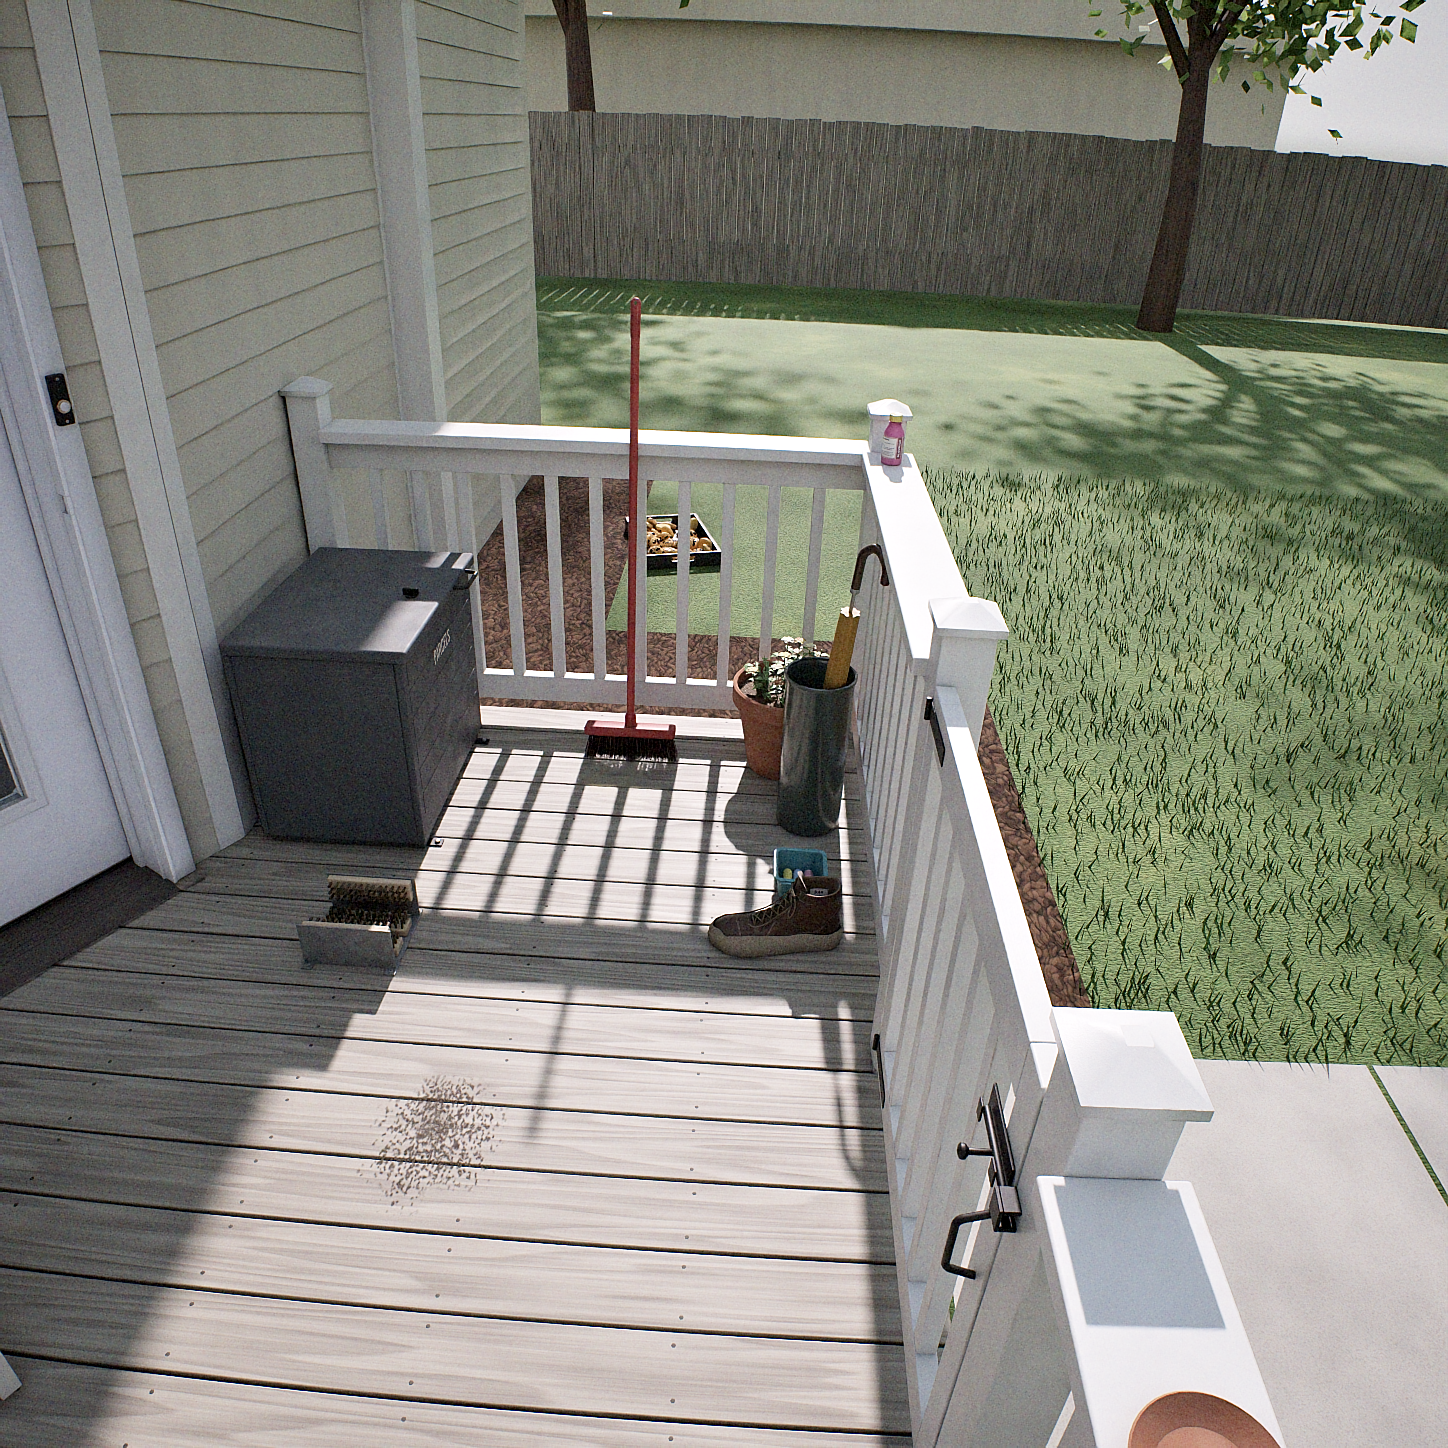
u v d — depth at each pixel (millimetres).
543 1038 2226
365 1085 2097
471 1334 1669
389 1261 1773
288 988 2318
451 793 3000
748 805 3001
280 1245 1787
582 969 2411
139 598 2335
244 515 2700
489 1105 2078
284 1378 1590
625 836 2855
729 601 3141
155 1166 1908
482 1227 1838
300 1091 2088
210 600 2550
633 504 2898
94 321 2058
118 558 2264
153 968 2352
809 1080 2153
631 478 2872
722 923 2473
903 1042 1840
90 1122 1983
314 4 2856
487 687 3327
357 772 2635
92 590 2201
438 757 2815
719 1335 1698
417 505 3032
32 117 1849
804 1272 1787
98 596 2224
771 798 3035
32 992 2267
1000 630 1639
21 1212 1807
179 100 2233
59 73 1854
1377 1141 2045
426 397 3820
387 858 2734
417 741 2629
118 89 2014
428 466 2970
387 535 3085
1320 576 4740
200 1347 1623
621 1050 2206
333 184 3092
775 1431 1557
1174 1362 767
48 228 1933
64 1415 1516
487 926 2523
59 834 2471
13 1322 1633
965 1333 1226
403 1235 1817
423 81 3478
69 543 2163
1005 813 3011
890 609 2537
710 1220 1868
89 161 1951
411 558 2943
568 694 3326
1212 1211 1905
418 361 3755
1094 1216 875
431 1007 2289
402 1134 2000
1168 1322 794
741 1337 1684
